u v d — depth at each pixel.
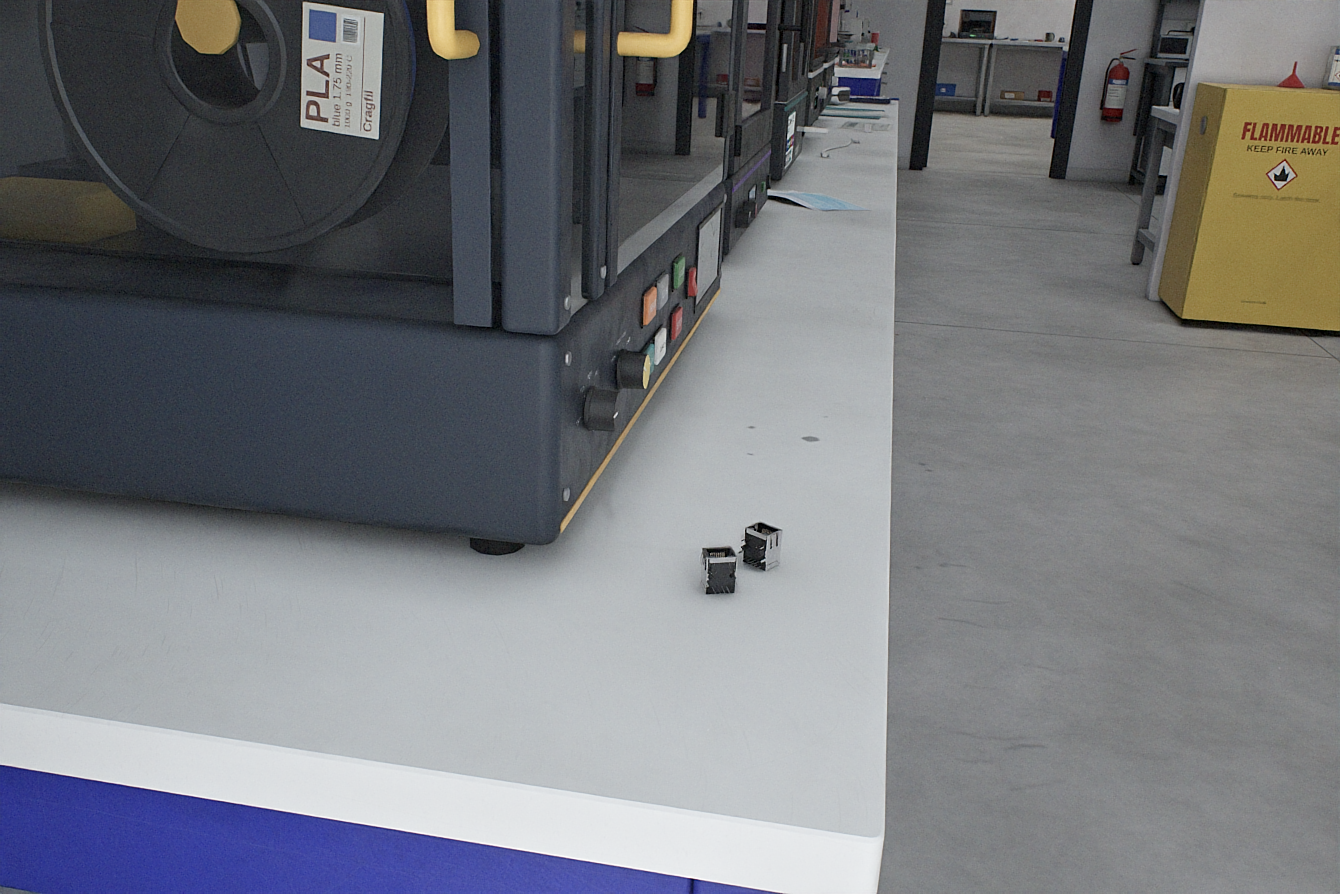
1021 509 2.823
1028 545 2.630
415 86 0.632
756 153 1.650
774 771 0.479
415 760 0.476
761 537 0.644
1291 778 1.844
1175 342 4.398
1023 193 8.119
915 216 6.977
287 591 0.606
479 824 0.473
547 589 0.620
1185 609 2.369
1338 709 2.039
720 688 0.536
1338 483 3.073
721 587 0.620
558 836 0.468
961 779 1.807
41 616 0.572
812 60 2.538
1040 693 2.049
